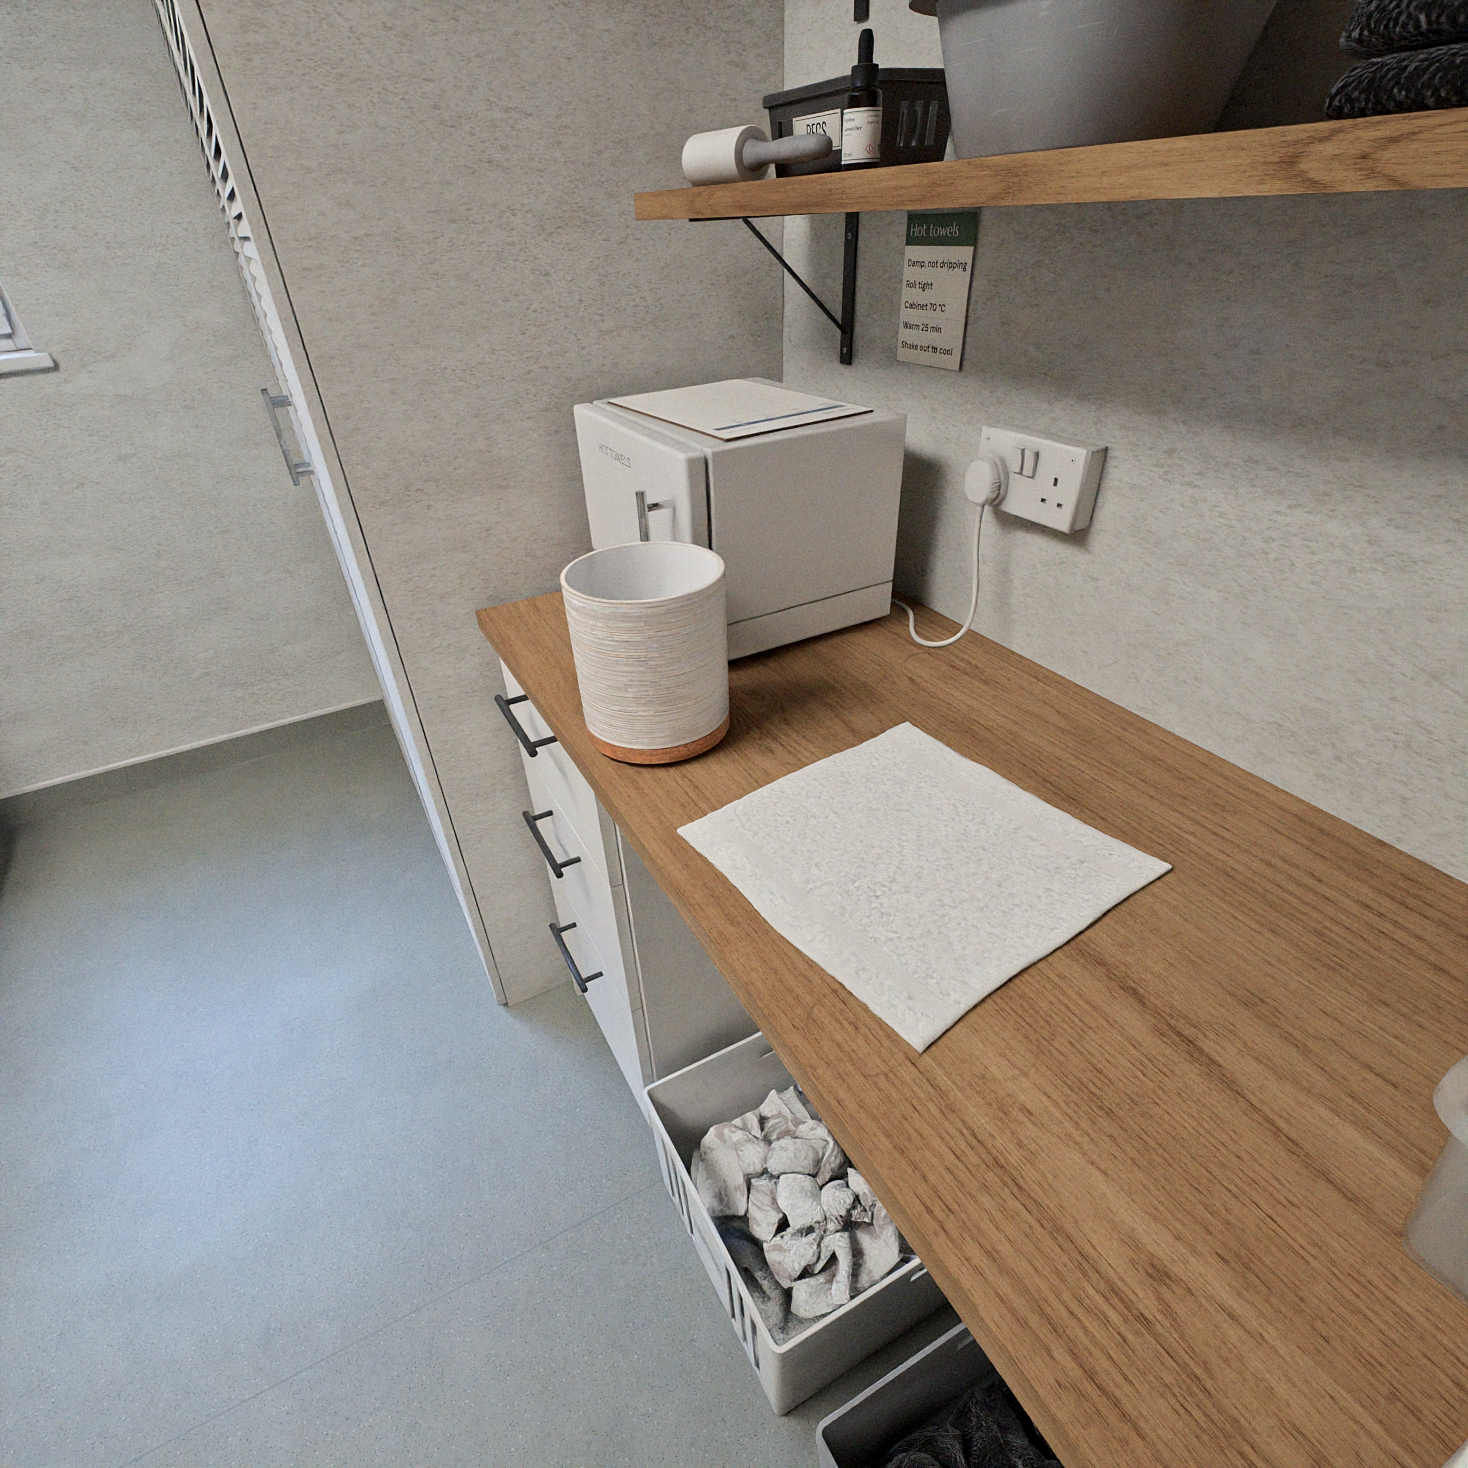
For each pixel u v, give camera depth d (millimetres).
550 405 1130
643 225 1070
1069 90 523
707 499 882
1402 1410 374
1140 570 820
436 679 1258
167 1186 1418
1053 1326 409
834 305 1111
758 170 879
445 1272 1278
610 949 1179
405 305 993
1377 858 674
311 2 825
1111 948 609
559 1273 1268
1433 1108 493
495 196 979
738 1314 1109
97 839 2254
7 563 2020
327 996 1750
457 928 1899
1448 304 549
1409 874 657
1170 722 844
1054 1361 397
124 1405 1154
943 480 1029
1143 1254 434
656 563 862
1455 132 338
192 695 2375
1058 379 836
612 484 1045
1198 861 682
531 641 1102
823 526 960
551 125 969
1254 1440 368
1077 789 771
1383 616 641
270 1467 1088
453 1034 1651
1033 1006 569
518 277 1033
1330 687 693
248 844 2201
